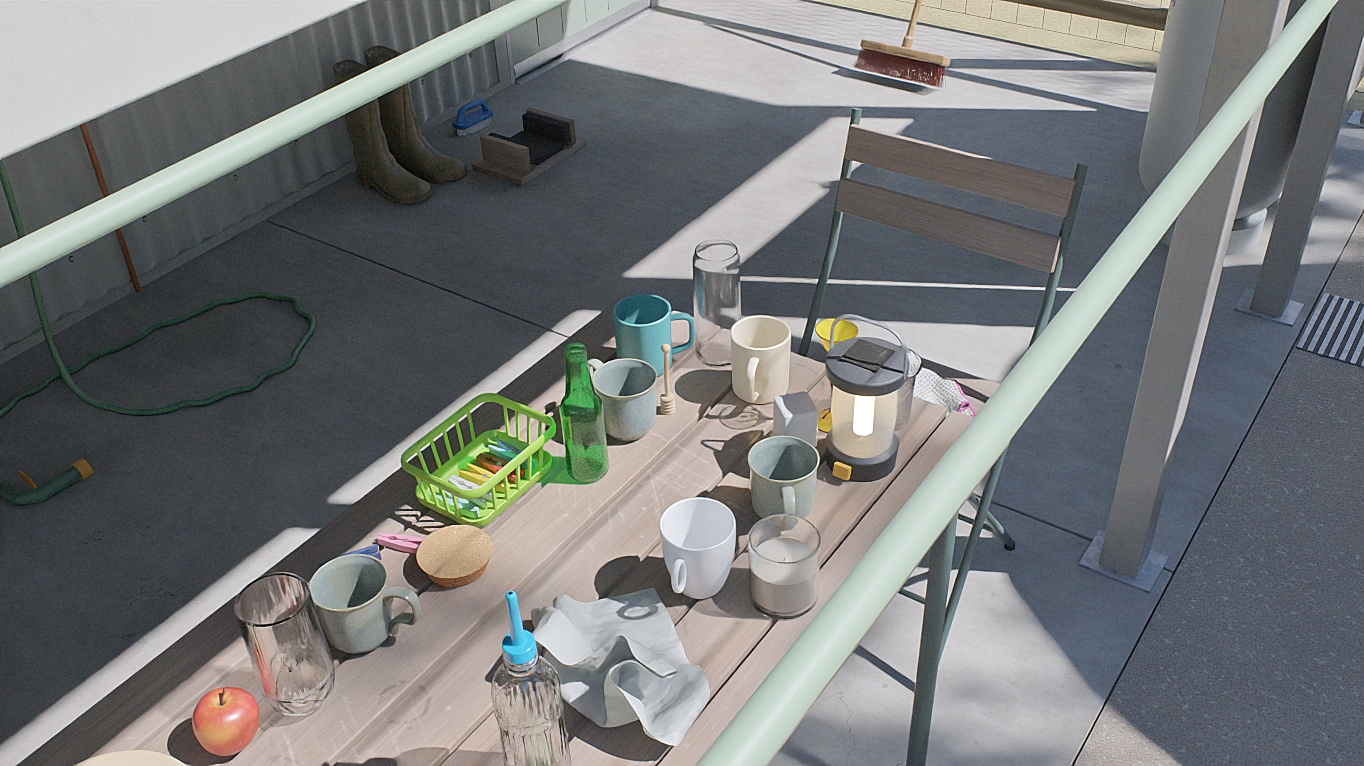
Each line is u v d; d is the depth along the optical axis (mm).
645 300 1813
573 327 3220
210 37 344
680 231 3588
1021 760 2132
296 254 3563
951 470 119
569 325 3228
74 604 2502
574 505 1599
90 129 3200
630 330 1753
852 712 2225
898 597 2439
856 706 2235
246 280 3461
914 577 2480
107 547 2631
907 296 3279
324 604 1412
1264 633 2334
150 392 3062
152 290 3438
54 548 2634
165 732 1336
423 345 3180
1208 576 2454
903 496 1590
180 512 2710
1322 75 2790
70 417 2994
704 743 1301
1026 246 2069
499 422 1739
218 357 3171
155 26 329
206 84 3431
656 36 4757
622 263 3460
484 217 3694
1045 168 3811
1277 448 2749
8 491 2741
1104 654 2308
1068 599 2419
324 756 1305
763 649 1399
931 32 4694
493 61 4347
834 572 1489
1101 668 2282
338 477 2784
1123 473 2337
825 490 1604
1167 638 2334
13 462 2866
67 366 3163
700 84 4392
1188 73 3144
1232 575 2454
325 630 1393
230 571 2561
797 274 3383
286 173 3763
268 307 3348
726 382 1794
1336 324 3103
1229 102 181
